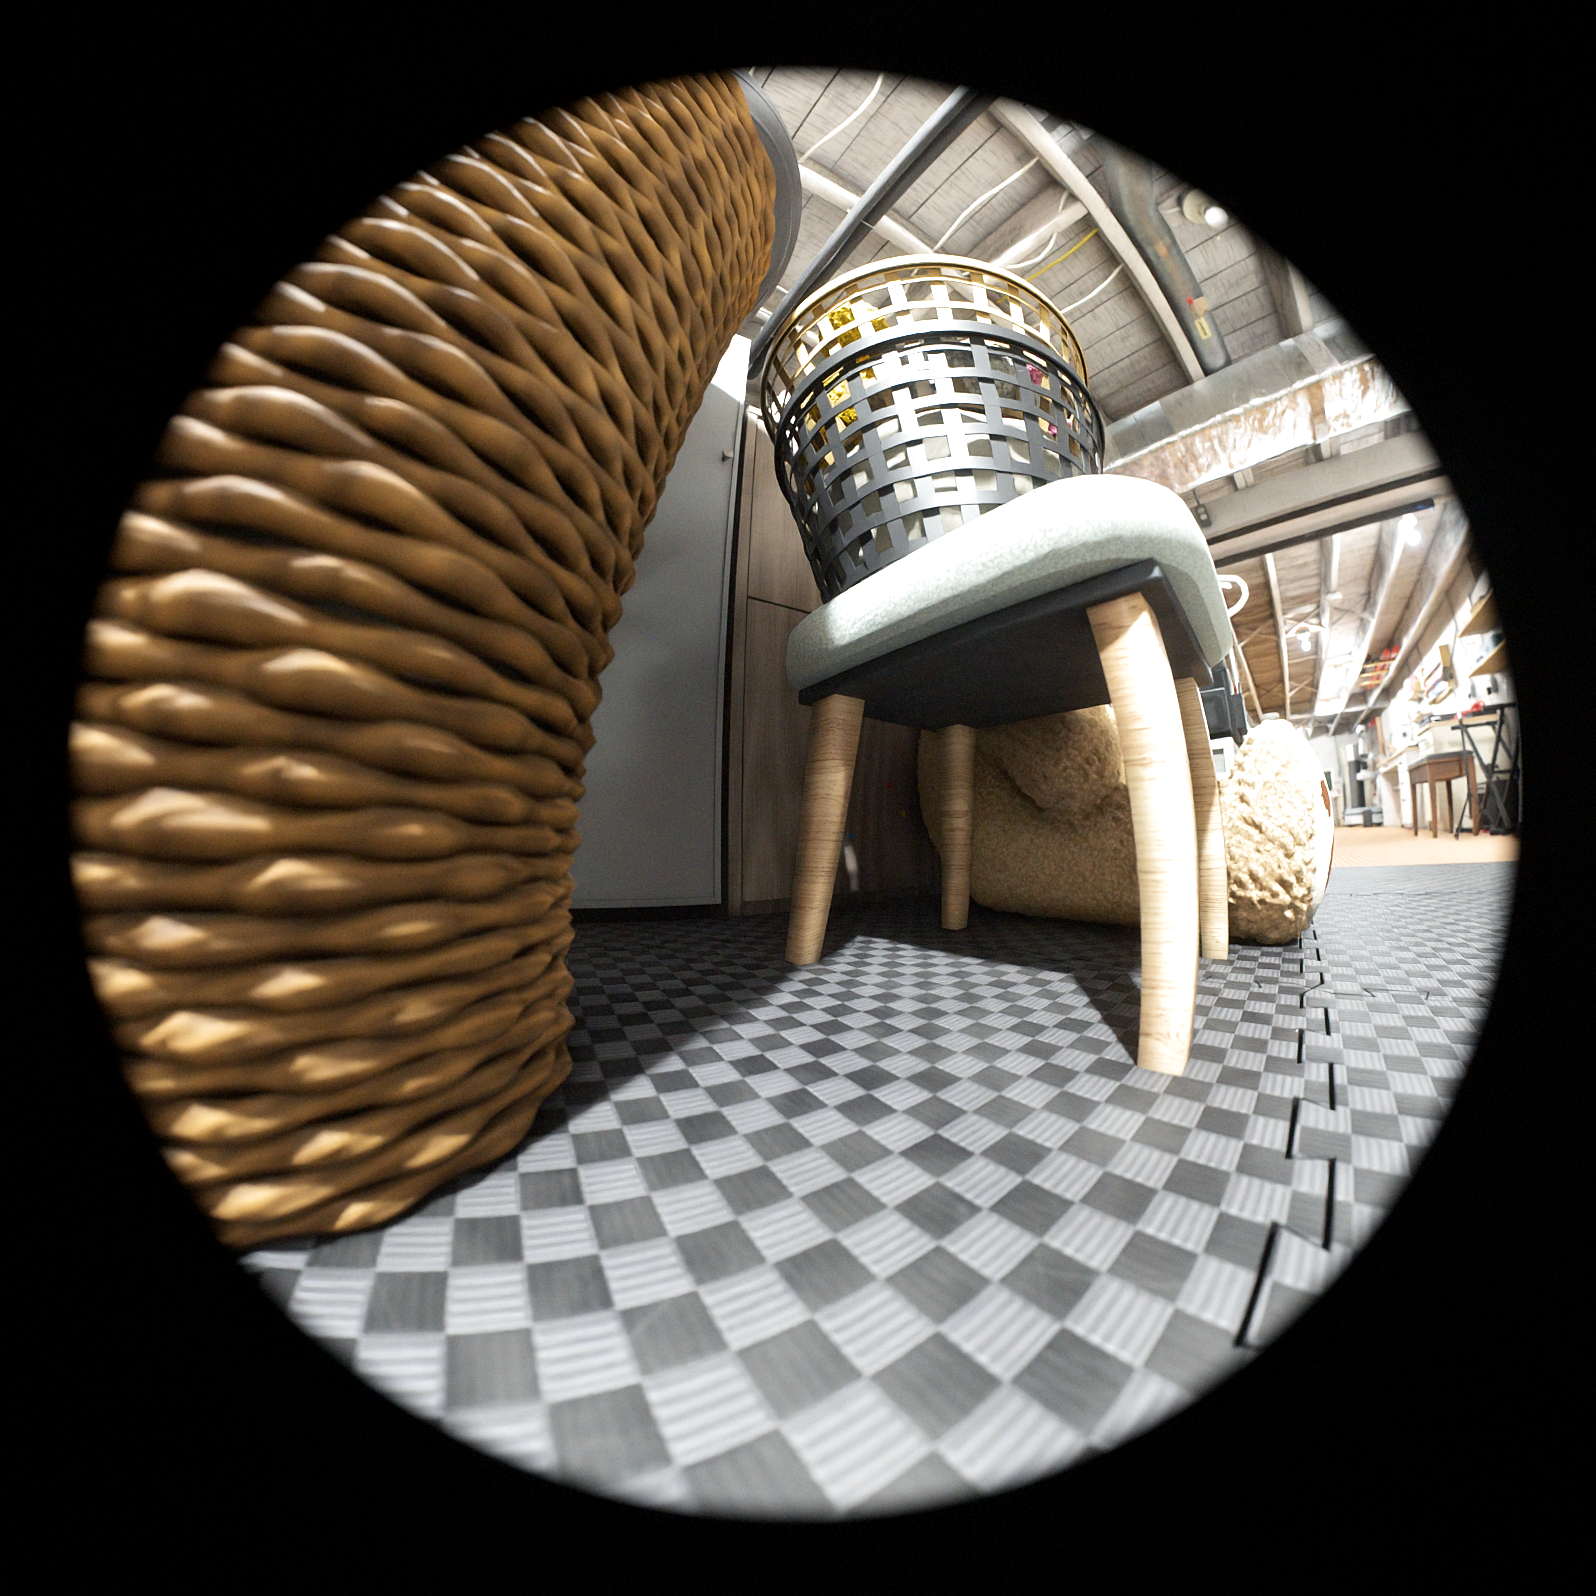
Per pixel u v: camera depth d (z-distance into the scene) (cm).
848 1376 5.7
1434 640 154.4
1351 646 245.1
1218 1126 12.0
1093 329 91.6
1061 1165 13.2
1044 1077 20.7
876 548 43.1
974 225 65.3
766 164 17.7
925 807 91.4
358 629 9.1
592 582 20.3
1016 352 30.1
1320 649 253.2
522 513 13.8
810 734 52.2
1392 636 200.0
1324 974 21.9
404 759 10.9
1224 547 146.5
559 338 11.5
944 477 36.5
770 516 92.1
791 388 45.3
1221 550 149.5
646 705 74.3
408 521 9.5
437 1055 11.6
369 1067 8.8
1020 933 58.0
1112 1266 7.5
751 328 112.7
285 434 5.4
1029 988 36.0
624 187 9.8
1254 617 258.8
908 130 39.3
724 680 87.5
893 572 36.3
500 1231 9.3
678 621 78.0
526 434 12.7
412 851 11.3
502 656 14.5
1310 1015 17.3
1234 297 55.1
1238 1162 9.4
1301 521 108.1
